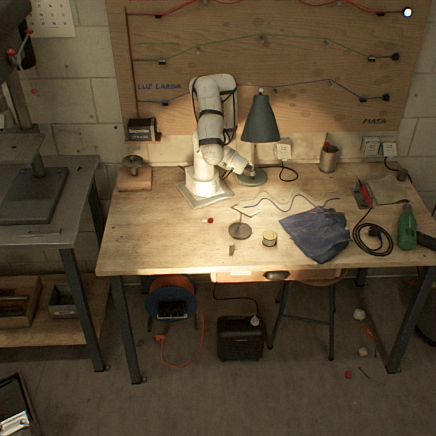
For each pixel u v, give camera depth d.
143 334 2.350
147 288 2.353
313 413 2.033
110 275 1.633
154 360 2.234
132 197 1.944
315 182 2.035
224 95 1.719
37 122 1.965
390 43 1.804
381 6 1.716
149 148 2.069
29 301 2.269
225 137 1.808
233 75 1.853
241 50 1.793
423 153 2.156
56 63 1.813
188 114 1.949
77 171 1.967
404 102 1.963
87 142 2.035
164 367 2.205
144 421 2.001
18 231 1.649
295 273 1.730
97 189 2.193
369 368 2.206
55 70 1.830
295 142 2.086
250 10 1.703
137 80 1.847
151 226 1.800
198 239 1.743
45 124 1.972
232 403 2.067
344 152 2.131
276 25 1.740
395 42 1.802
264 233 1.716
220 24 1.728
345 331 2.371
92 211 2.184
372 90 1.922
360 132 2.070
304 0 1.690
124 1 1.663
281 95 1.916
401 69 1.872
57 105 1.922
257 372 2.187
